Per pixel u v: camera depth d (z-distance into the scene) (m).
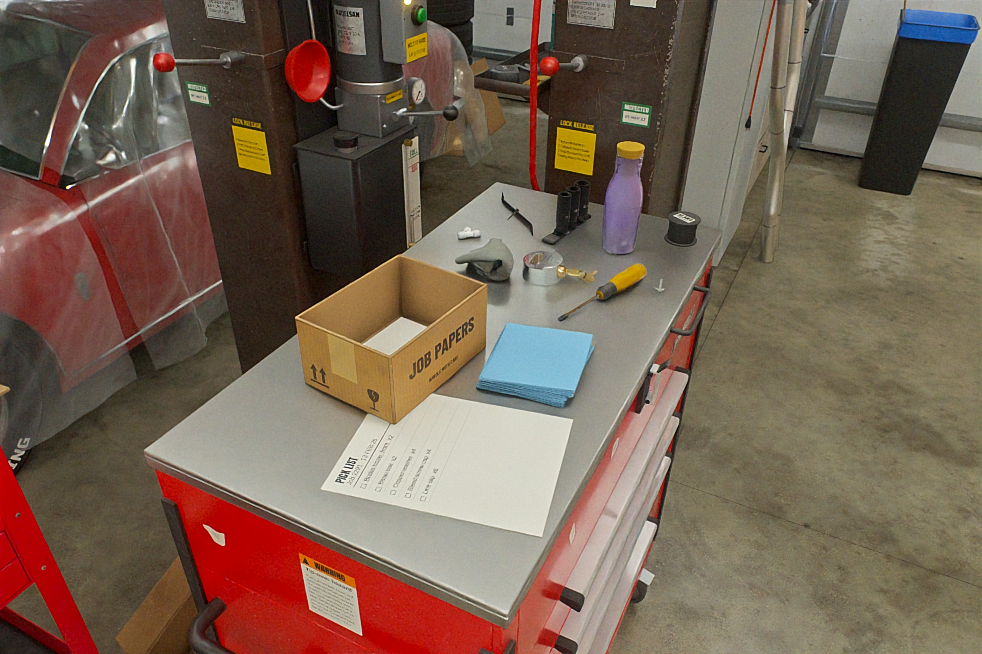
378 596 0.887
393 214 1.891
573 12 1.642
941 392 2.975
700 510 2.425
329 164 1.720
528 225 1.528
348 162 1.692
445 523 0.872
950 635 2.060
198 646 1.039
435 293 1.175
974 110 4.705
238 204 1.884
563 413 1.042
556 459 0.963
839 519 2.405
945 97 4.264
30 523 1.400
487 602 0.783
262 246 1.922
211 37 1.652
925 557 2.284
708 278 1.576
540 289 1.326
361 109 1.780
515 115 5.802
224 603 1.101
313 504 0.892
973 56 4.569
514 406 1.053
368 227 1.803
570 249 1.457
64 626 1.541
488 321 1.235
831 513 2.426
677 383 1.467
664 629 2.057
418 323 1.216
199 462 0.947
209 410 1.032
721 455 2.644
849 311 3.476
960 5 4.473
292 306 1.988
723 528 2.363
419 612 0.862
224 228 1.955
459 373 1.114
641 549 1.678
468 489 0.915
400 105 1.831
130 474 2.505
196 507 0.988
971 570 2.247
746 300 3.539
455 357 1.095
